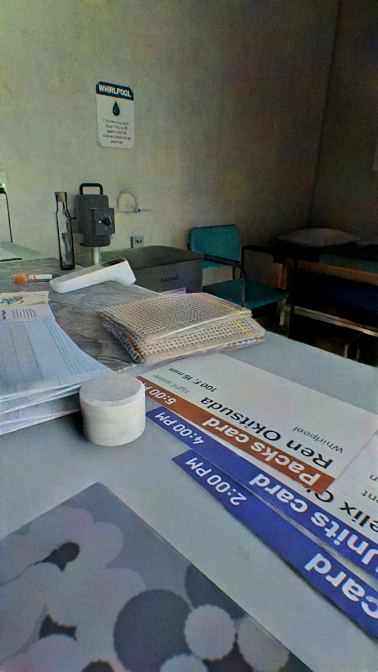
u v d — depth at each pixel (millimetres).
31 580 62
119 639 55
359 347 2492
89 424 288
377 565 202
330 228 3367
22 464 269
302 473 264
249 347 470
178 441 298
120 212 2078
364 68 2889
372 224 3109
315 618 180
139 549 68
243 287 2147
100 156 1967
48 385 299
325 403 353
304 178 3255
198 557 207
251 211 2907
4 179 1690
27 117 1686
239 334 473
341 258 2588
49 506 236
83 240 1721
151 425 316
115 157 2025
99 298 630
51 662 52
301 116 2987
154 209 2292
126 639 55
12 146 1679
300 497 244
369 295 2759
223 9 2217
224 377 393
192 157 2374
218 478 260
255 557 208
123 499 243
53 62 1694
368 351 2750
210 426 311
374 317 2805
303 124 3033
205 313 496
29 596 60
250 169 2764
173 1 1994
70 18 1689
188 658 53
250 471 265
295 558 206
